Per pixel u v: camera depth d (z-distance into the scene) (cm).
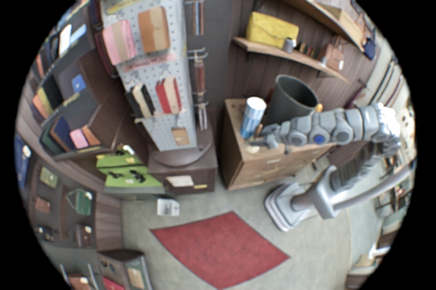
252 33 35.1
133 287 48.7
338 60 35.9
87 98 25.9
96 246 47.9
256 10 29.8
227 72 63.4
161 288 62.3
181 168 65.9
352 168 37.9
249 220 114.9
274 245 96.8
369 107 13.6
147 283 57.8
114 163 81.5
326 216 48.2
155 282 66.2
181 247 96.5
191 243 99.9
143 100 31.2
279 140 42.2
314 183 61.6
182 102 41.8
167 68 29.7
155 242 96.5
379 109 10.3
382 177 104.3
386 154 12.7
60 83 16.9
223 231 108.3
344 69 51.3
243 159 56.5
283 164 77.8
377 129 11.5
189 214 117.6
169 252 92.0
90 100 27.2
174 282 70.6
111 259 44.7
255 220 114.7
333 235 87.5
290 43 31.3
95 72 23.2
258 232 106.9
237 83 70.6
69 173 47.9
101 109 30.5
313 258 76.5
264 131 45.9
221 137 117.8
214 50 50.6
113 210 96.0
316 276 56.5
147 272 67.7
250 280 74.3
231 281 74.7
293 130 35.5
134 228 101.5
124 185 90.1
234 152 76.1
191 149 66.8
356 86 63.2
